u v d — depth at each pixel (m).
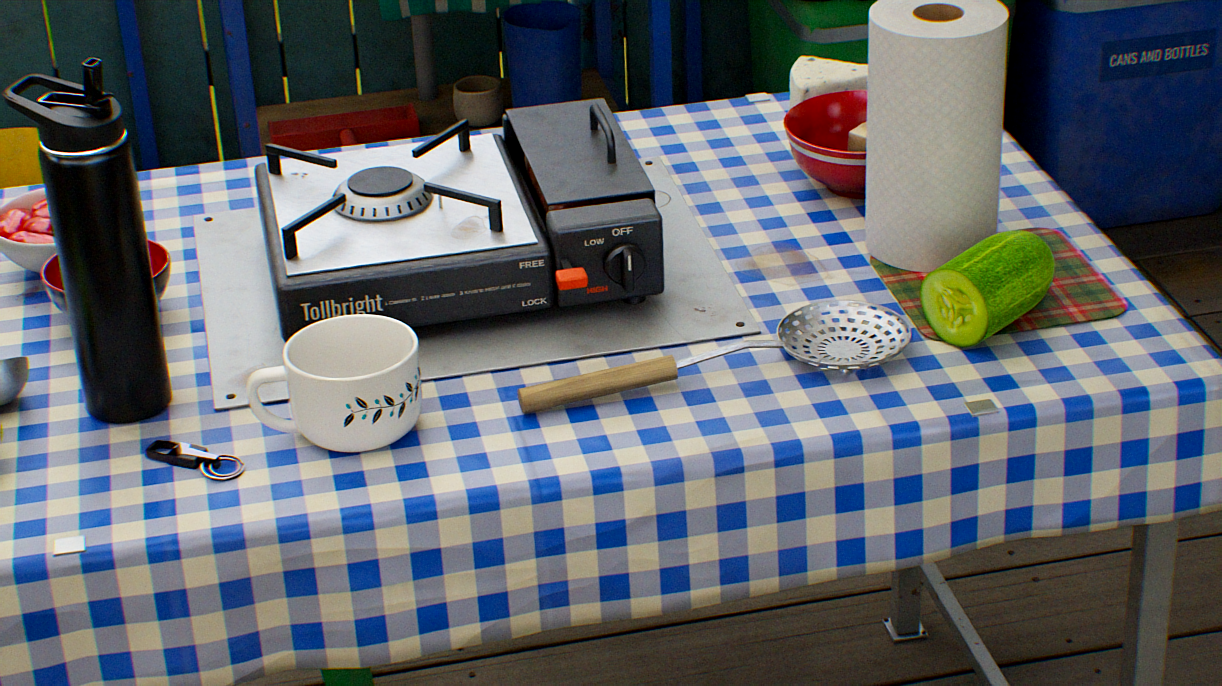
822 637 2.755
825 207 2.144
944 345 1.895
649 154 2.271
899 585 2.707
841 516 1.794
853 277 2.013
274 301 2.008
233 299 2.014
